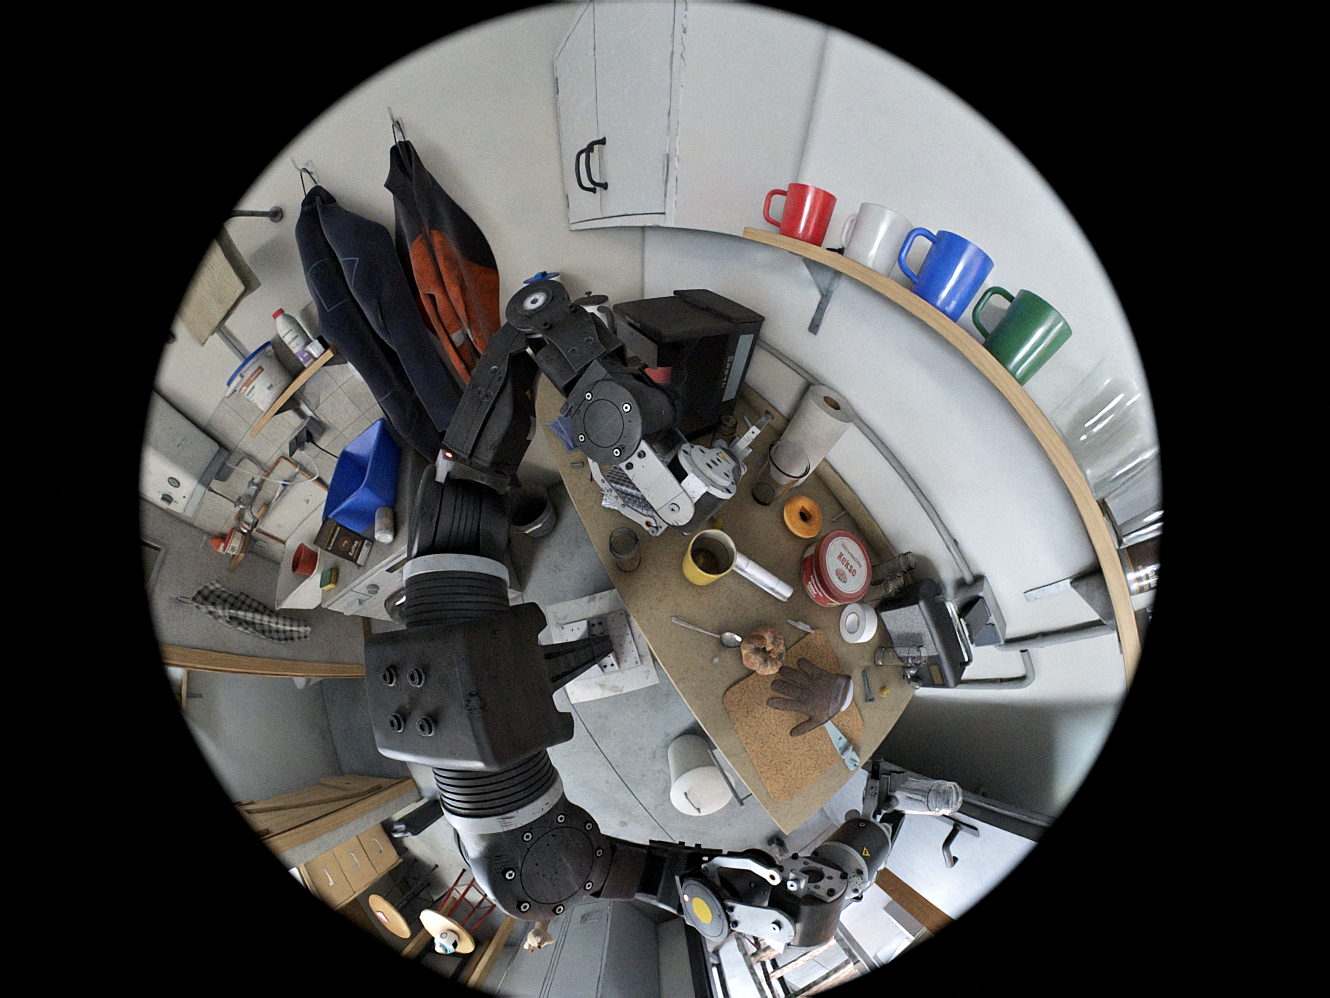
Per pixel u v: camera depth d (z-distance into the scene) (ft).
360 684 2.466
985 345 0.290
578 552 4.542
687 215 0.739
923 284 0.359
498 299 1.891
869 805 0.219
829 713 0.937
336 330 0.709
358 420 1.667
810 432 1.344
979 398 0.511
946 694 0.889
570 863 0.184
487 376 0.540
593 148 0.590
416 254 0.828
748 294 1.561
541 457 4.397
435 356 1.697
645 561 1.530
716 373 1.532
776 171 0.515
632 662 2.362
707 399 1.773
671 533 1.621
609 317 2.023
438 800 1.654
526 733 0.363
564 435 1.957
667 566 1.518
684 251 1.746
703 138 0.348
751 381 2.142
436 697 0.262
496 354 0.538
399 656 0.281
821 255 0.571
